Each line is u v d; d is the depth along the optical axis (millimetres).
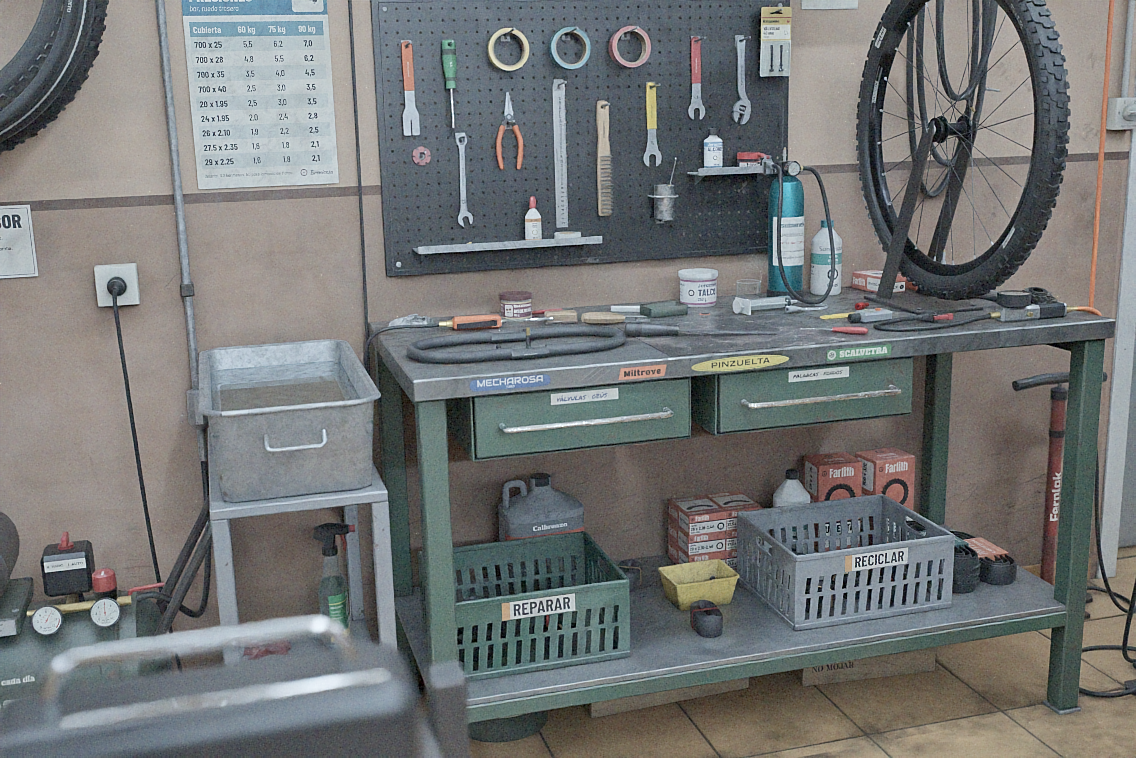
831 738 2685
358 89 2665
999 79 3088
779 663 2529
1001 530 3382
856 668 2937
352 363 2478
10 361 2587
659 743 2684
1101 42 3146
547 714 2808
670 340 2460
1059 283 3265
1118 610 3293
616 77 2798
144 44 2529
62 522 2685
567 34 2733
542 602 2435
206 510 2576
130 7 2507
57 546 2442
